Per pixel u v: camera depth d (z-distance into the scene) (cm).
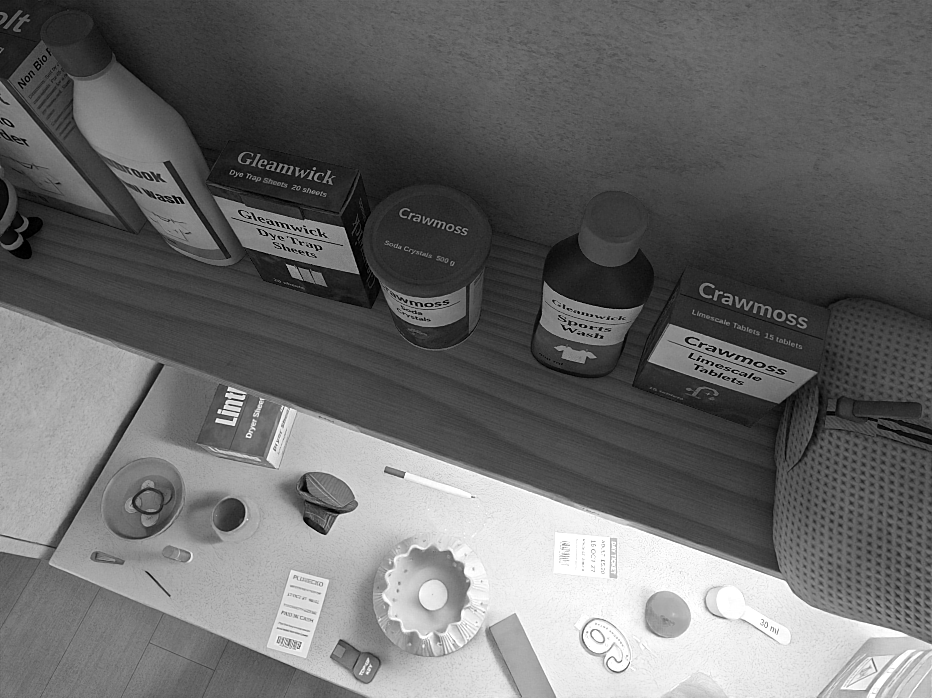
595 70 42.4
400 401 55.3
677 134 44.7
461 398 55.3
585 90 44.1
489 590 90.3
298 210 46.5
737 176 46.1
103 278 60.9
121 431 103.5
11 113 49.7
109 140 46.8
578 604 89.3
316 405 55.3
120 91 44.1
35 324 80.8
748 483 51.8
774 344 43.6
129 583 91.7
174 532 94.4
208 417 93.6
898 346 47.0
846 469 43.3
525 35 41.9
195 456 99.0
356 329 58.1
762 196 47.0
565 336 49.6
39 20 47.8
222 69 55.4
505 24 41.7
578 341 49.6
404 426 54.4
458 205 49.0
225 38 51.9
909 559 41.7
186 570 92.3
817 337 43.7
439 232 48.0
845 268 50.5
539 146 50.3
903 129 38.5
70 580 176.3
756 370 45.5
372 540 93.4
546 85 44.9
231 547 93.4
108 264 61.5
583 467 52.6
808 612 88.3
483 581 82.9
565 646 87.2
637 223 38.3
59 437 90.8
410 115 52.3
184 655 168.1
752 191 46.9
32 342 81.2
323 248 51.1
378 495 96.0
